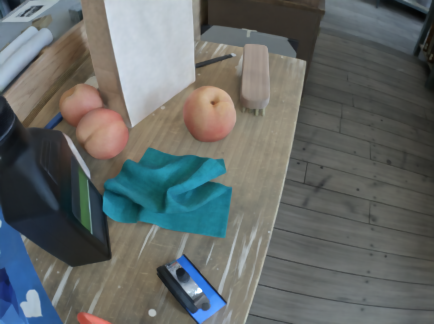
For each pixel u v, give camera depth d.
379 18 2.744
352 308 1.028
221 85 0.522
